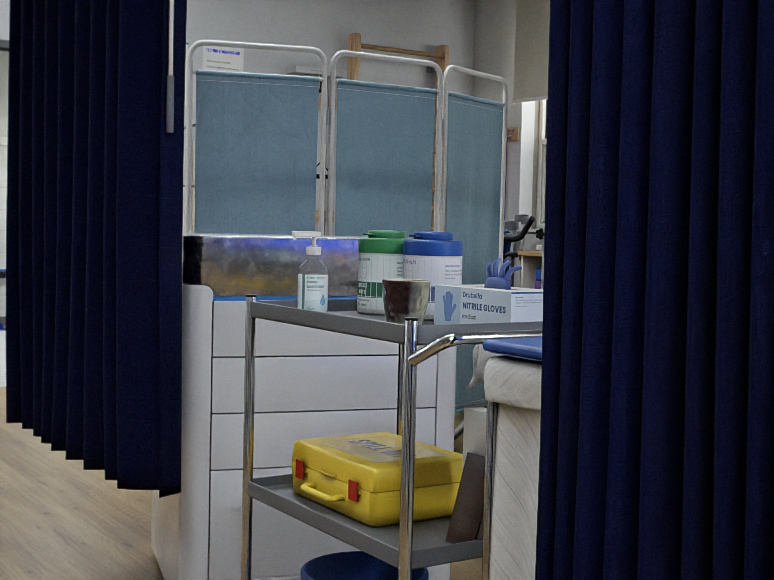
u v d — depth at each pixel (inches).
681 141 45.09
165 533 122.41
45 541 140.53
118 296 96.15
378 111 172.85
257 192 165.80
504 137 196.32
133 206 95.69
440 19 330.47
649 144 46.40
